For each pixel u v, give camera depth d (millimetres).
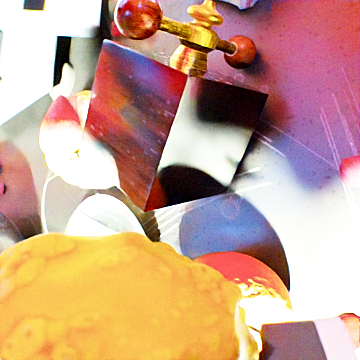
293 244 156
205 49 139
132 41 246
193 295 53
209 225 189
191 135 129
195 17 135
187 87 112
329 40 147
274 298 122
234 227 179
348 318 132
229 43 157
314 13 152
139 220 228
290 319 124
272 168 166
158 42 227
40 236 53
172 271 53
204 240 191
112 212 233
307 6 154
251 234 171
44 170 327
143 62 125
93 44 284
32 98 287
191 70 126
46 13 233
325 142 148
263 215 168
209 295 55
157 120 123
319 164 150
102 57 146
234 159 167
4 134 419
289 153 160
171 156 128
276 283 130
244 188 176
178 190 146
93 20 247
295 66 159
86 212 243
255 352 58
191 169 144
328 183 146
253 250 170
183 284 53
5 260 52
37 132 345
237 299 57
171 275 52
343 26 142
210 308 53
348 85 141
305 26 155
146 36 116
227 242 181
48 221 315
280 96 164
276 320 117
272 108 167
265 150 169
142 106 129
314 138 152
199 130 131
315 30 152
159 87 120
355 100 139
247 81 178
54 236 53
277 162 164
